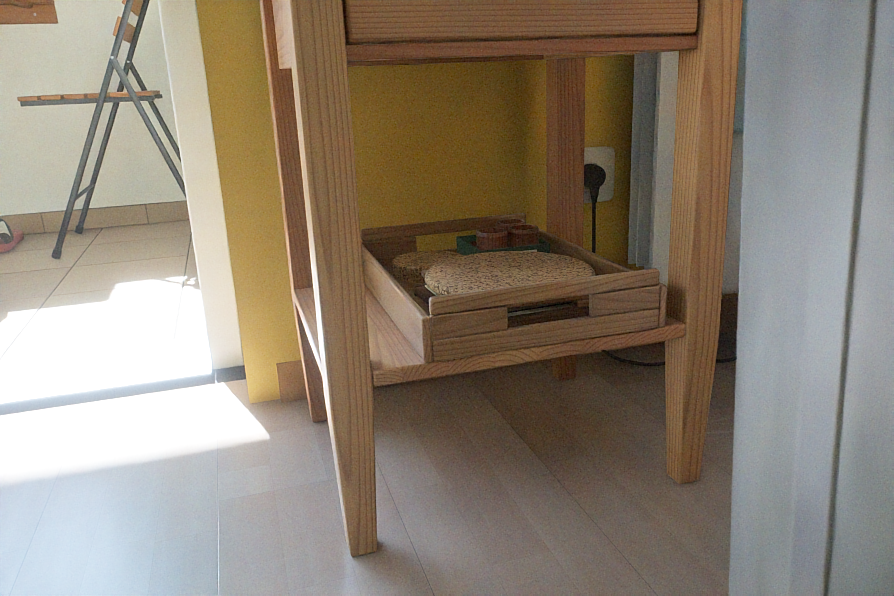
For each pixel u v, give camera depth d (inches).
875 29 5.18
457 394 43.48
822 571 6.58
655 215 42.73
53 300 66.44
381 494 33.38
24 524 32.19
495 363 28.24
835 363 6.05
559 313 29.85
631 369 46.05
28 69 92.78
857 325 5.75
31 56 92.50
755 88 7.82
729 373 44.86
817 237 6.16
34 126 94.69
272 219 40.86
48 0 88.26
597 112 44.94
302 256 37.55
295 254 37.42
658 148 41.59
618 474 34.23
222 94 38.34
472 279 31.15
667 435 33.38
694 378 31.42
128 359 50.66
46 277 74.74
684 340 30.79
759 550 8.26
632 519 30.78
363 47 23.96
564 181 40.79
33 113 94.26
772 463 7.66
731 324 51.79
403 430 39.33
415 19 24.05
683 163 29.31
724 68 27.72
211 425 40.80
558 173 40.58
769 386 7.61
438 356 27.39
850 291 5.77
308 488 34.11
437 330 27.08
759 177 7.69
